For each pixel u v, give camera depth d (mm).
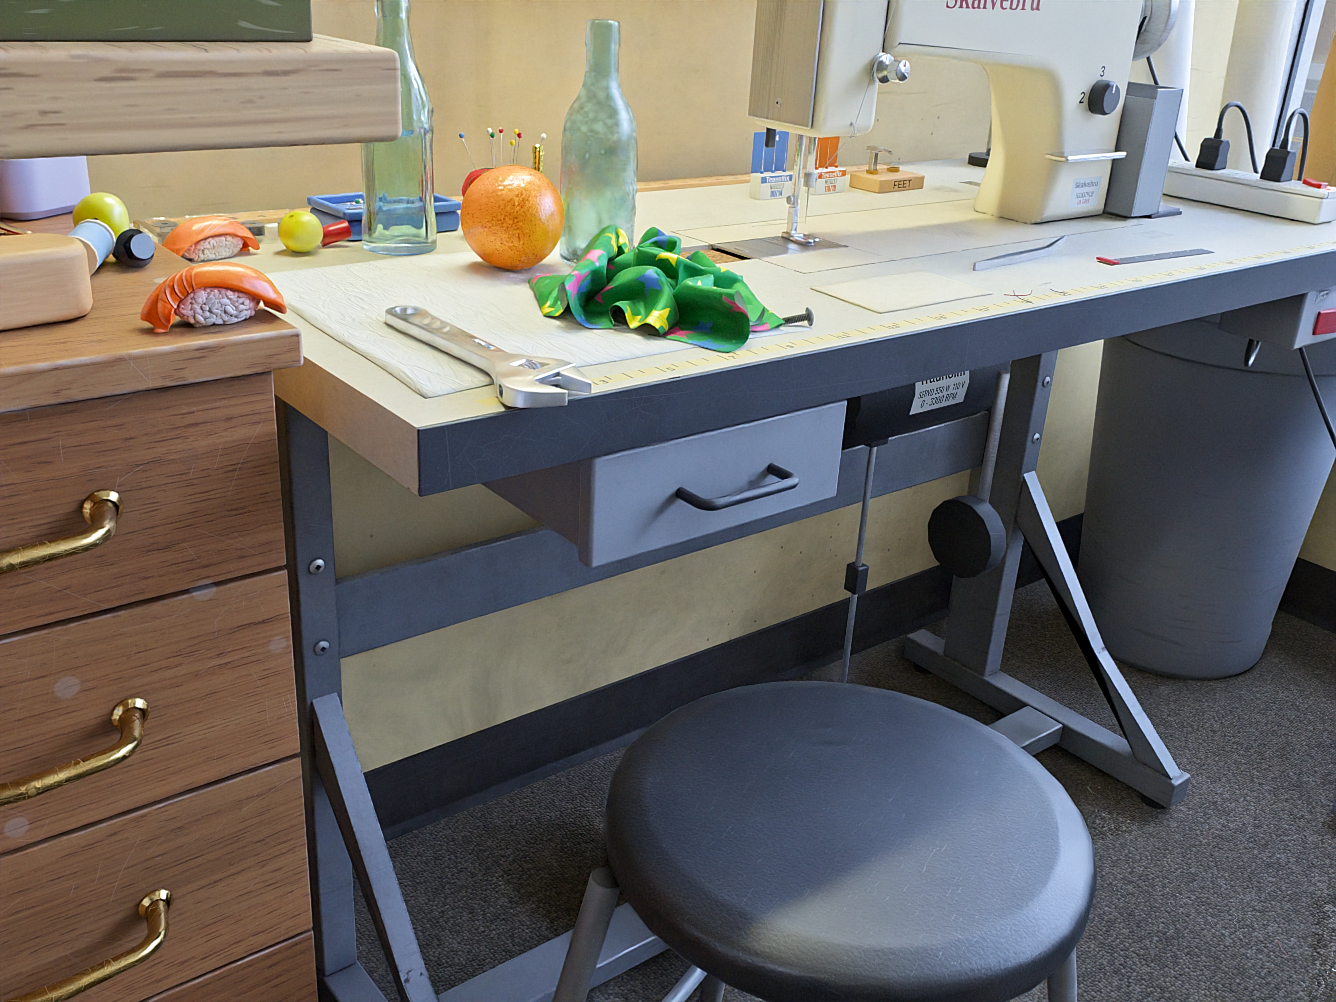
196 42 244
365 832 1122
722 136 1483
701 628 1762
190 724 747
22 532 648
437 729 1527
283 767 799
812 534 1843
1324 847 1615
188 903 790
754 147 1330
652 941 1337
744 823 831
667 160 1445
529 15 1275
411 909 1422
